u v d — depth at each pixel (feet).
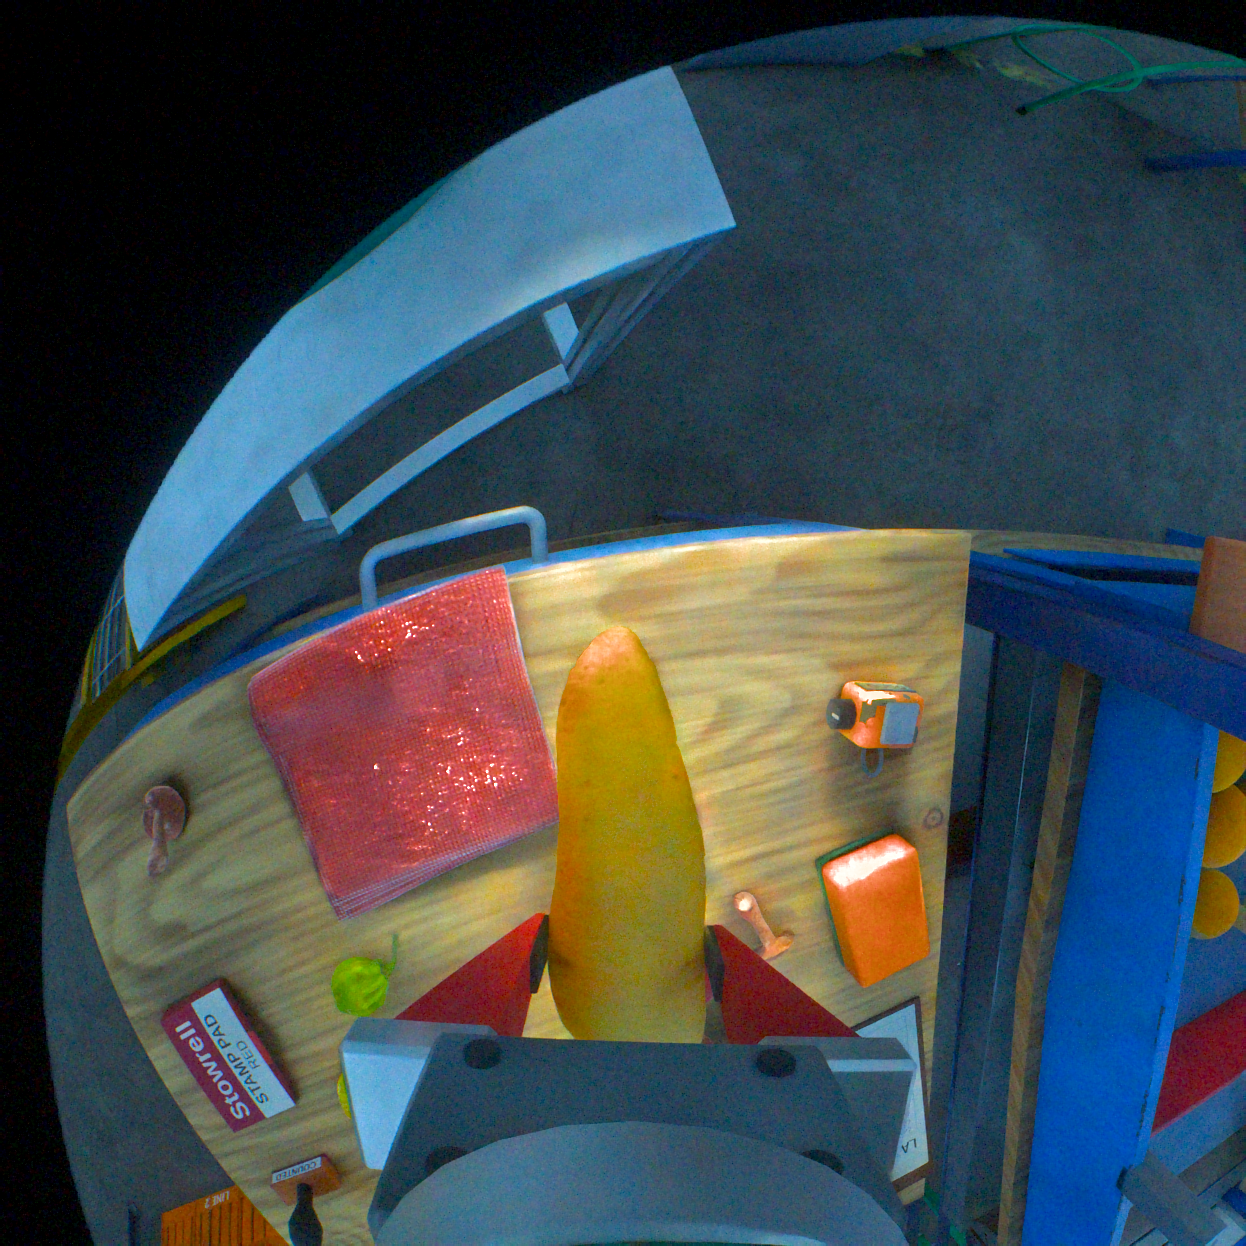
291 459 0.617
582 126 0.417
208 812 0.751
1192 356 4.264
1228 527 5.573
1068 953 2.191
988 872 2.686
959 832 3.971
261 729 0.743
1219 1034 2.866
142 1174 2.297
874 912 1.739
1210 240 3.556
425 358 0.693
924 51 1.489
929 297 3.114
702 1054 0.339
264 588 1.941
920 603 1.490
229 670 0.763
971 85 1.920
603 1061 0.308
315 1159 1.188
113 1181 1.946
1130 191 3.015
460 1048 0.280
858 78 1.634
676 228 0.798
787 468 3.414
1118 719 1.723
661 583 1.147
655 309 2.410
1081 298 3.546
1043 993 2.349
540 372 2.301
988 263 3.102
